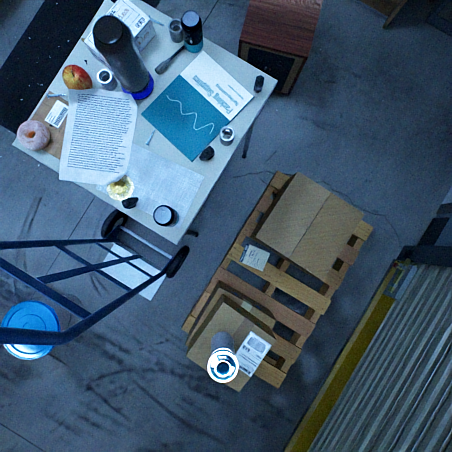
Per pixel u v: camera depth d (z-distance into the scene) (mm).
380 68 1567
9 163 1554
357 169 1546
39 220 1542
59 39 1578
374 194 1541
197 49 791
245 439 1494
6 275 1531
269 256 1530
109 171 794
